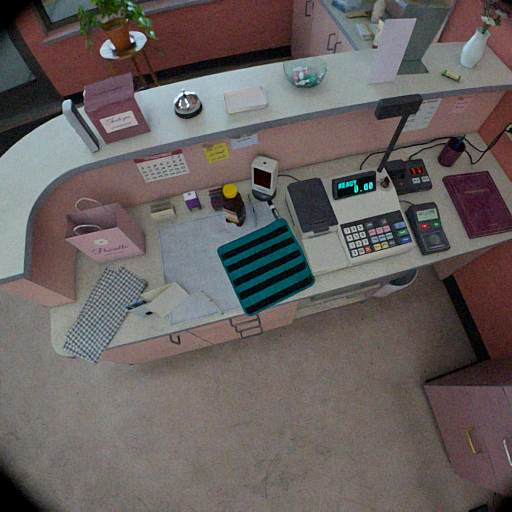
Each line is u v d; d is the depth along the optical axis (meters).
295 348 1.625
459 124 1.153
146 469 1.399
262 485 1.370
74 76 2.207
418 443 1.422
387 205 1.005
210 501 1.342
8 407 1.500
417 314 1.681
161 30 2.102
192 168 1.012
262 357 1.610
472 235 1.012
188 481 1.379
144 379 1.573
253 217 1.000
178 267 1.007
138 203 1.103
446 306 1.694
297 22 2.082
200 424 1.485
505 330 1.341
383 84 0.916
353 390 1.536
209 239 1.046
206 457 1.423
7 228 0.740
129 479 1.378
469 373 1.303
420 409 1.487
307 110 0.872
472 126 1.185
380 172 1.037
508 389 0.863
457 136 1.216
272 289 0.969
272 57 2.556
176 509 1.326
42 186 0.789
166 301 0.876
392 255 1.011
